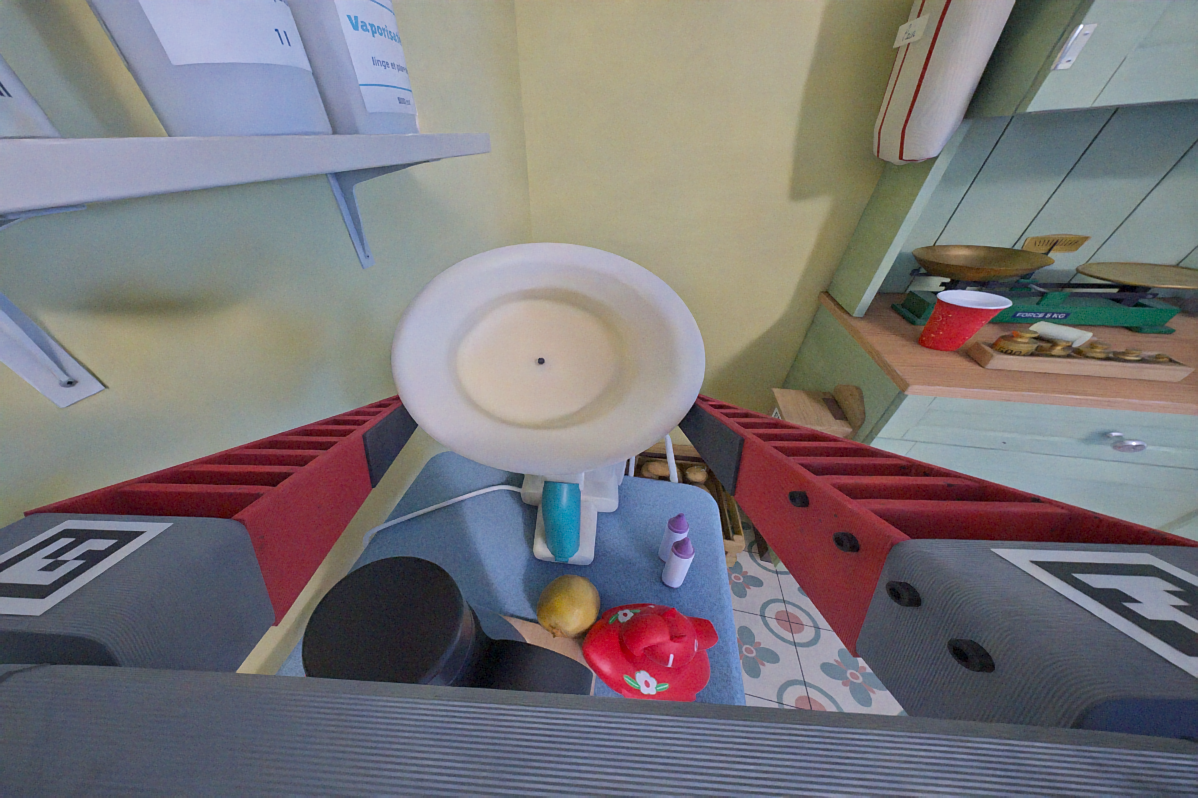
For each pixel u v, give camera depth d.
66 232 0.211
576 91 0.809
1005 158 0.702
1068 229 0.744
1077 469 0.627
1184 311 0.722
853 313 0.804
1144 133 0.641
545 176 0.933
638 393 0.135
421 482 0.497
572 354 0.162
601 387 0.158
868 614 0.062
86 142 0.115
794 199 0.836
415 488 0.489
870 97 0.704
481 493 0.470
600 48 0.755
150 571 0.054
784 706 0.856
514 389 0.161
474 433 0.133
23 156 0.104
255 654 0.359
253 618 0.067
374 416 0.122
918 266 0.847
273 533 0.073
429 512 0.455
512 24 0.747
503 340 0.165
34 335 0.202
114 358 0.237
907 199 0.676
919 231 0.806
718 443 0.112
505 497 0.465
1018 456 0.638
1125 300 0.673
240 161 0.157
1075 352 0.588
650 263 1.007
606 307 0.148
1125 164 0.669
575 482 0.328
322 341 0.391
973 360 0.637
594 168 0.895
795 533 0.080
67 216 0.211
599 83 0.791
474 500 0.465
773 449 0.090
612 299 0.143
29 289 0.201
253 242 0.311
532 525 0.428
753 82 0.731
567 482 0.328
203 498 0.077
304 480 0.082
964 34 0.493
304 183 0.349
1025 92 0.478
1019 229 0.762
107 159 0.120
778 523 0.085
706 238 0.932
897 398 0.641
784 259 0.919
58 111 0.203
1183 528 0.648
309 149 0.188
